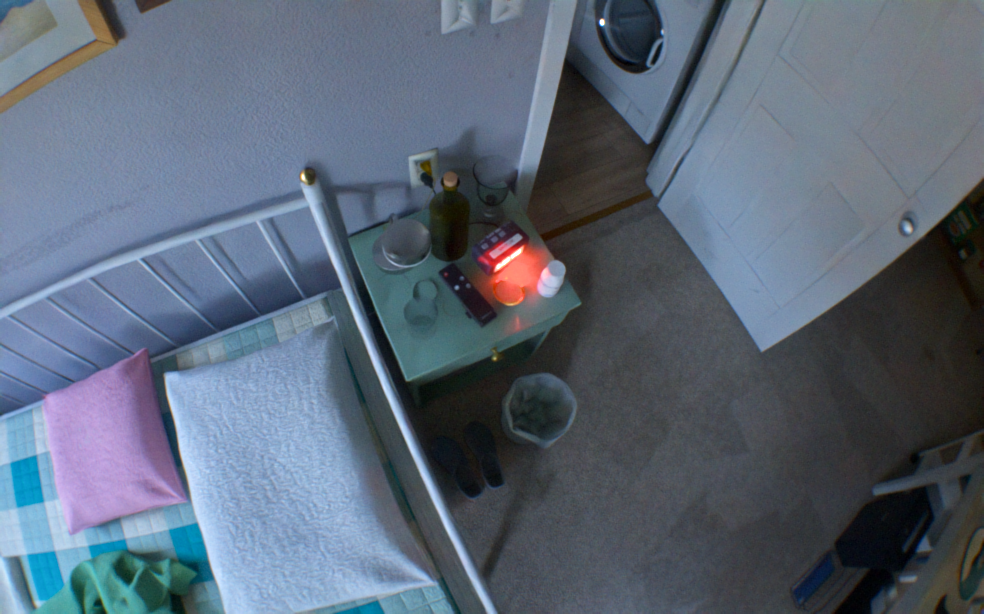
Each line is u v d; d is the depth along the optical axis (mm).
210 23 560
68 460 825
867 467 1212
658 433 1421
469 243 1132
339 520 789
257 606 686
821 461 1274
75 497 775
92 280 815
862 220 936
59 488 785
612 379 1534
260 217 905
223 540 746
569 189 1962
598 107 2240
